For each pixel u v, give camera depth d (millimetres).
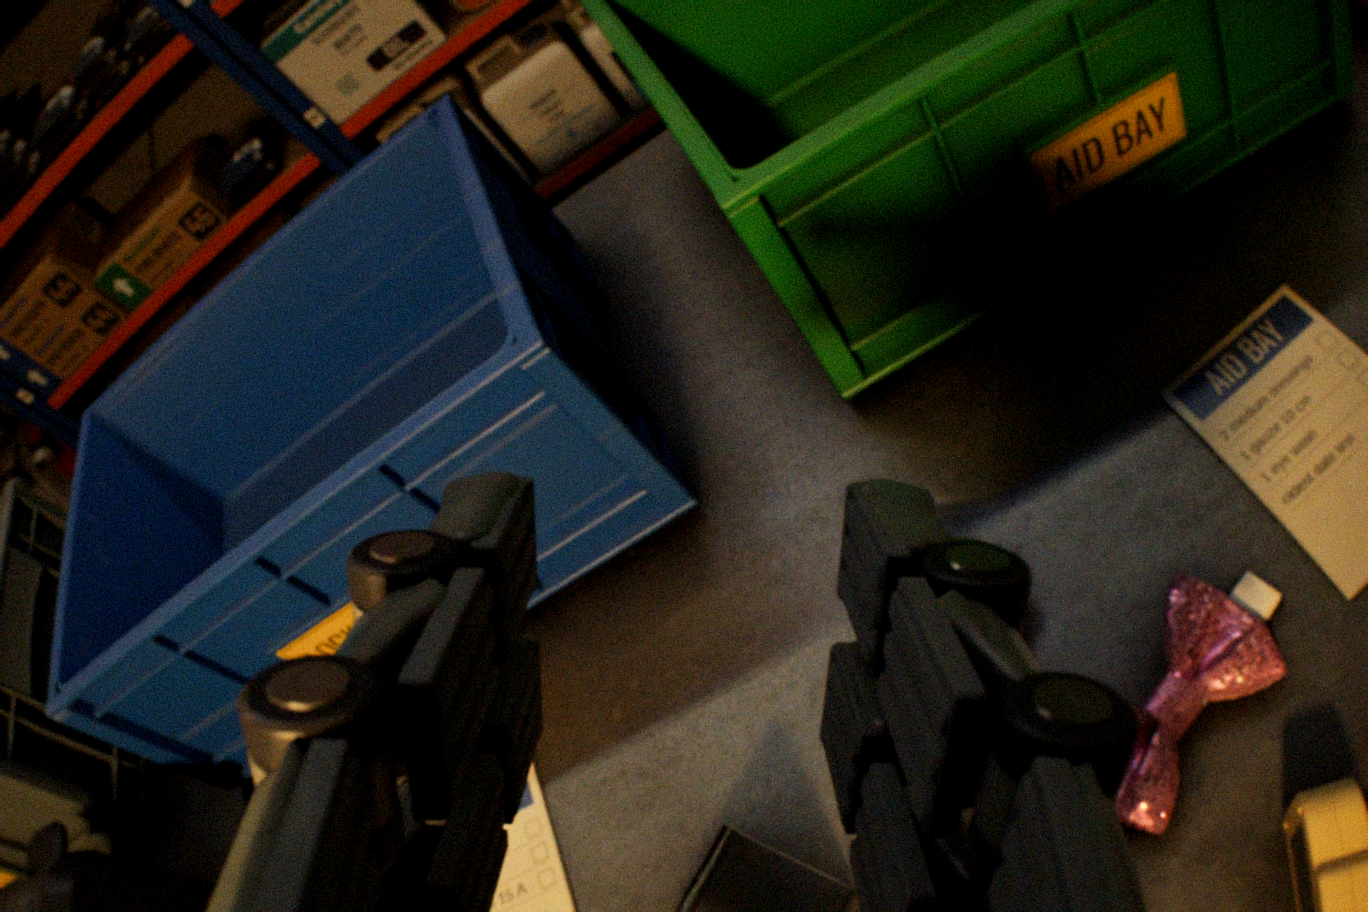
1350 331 370
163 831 723
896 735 111
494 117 2046
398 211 684
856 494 142
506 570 132
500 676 150
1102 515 423
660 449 588
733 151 678
